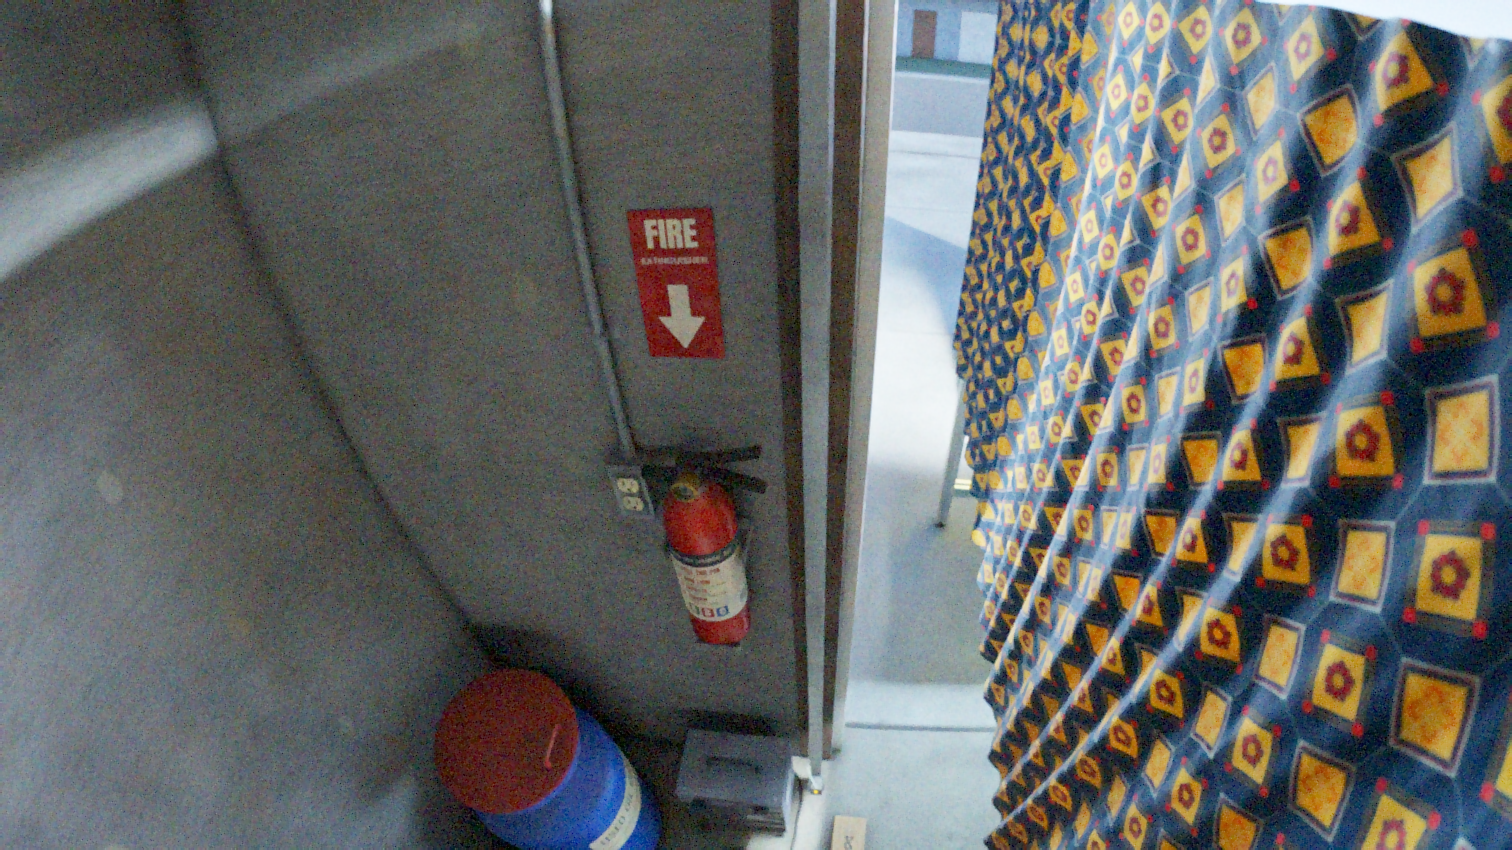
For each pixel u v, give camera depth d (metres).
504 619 1.284
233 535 0.645
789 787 1.476
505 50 0.483
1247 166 0.323
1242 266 0.332
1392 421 0.204
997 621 0.974
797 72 0.504
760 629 1.188
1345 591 0.231
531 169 0.581
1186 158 0.395
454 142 0.553
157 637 0.492
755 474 0.889
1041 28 0.784
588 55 0.493
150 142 0.401
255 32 0.416
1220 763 0.307
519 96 0.521
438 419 0.857
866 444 0.872
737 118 0.542
